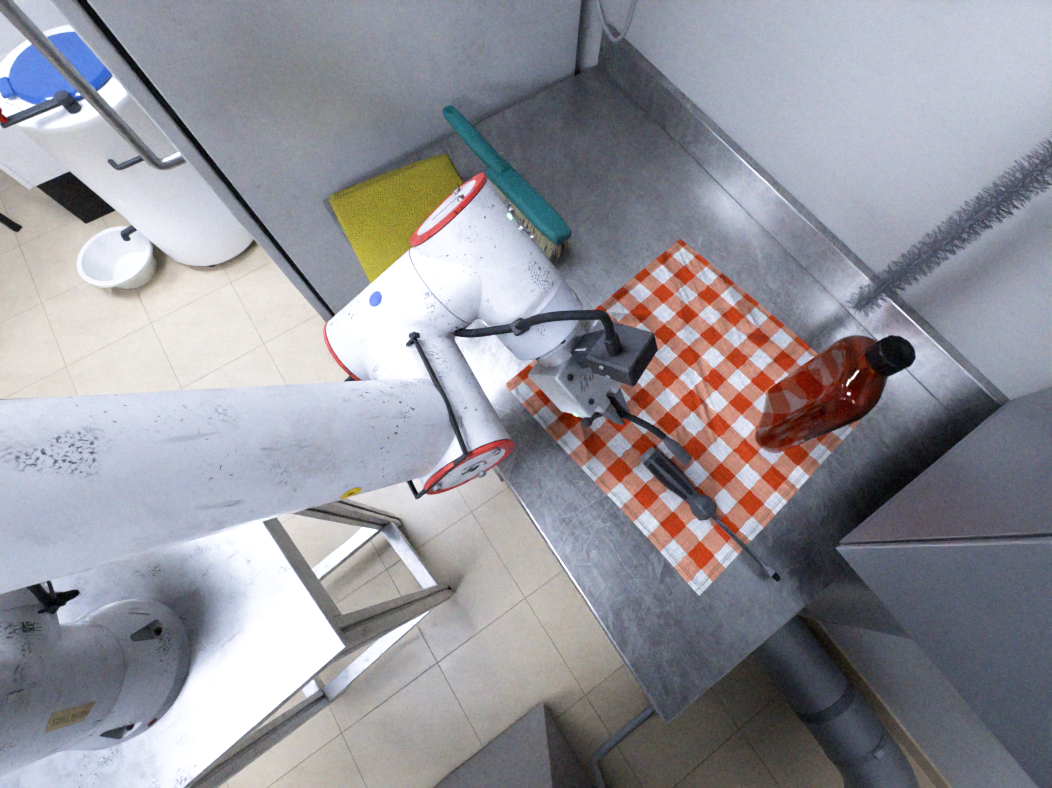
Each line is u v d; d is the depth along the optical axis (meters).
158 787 0.499
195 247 1.589
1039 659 0.336
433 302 0.362
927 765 1.194
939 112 0.464
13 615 0.401
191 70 0.531
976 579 0.345
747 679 1.299
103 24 0.471
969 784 1.089
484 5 0.663
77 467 0.177
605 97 0.790
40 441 0.173
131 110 1.203
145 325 1.649
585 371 0.433
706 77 0.665
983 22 0.405
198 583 0.565
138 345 1.623
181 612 0.555
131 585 0.564
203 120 0.578
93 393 1.565
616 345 0.367
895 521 0.442
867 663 1.187
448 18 0.648
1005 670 0.370
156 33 0.489
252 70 0.565
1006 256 0.481
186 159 0.604
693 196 0.723
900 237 0.560
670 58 0.699
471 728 1.259
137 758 0.507
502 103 0.818
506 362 0.631
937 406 0.613
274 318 1.660
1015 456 0.405
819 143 0.580
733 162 0.685
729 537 0.557
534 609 1.355
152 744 0.512
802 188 0.633
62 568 0.183
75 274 1.715
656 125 0.770
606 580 0.542
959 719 0.984
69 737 0.426
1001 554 0.315
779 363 0.631
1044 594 0.304
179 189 1.409
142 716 0.493
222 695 0.527
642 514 0.565
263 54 0.558
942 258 0.498
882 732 1.064
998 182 0.421
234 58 0.545
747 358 0.633
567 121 0.772
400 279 0.364
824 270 0.654
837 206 0.605
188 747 0.511
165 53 0.506
